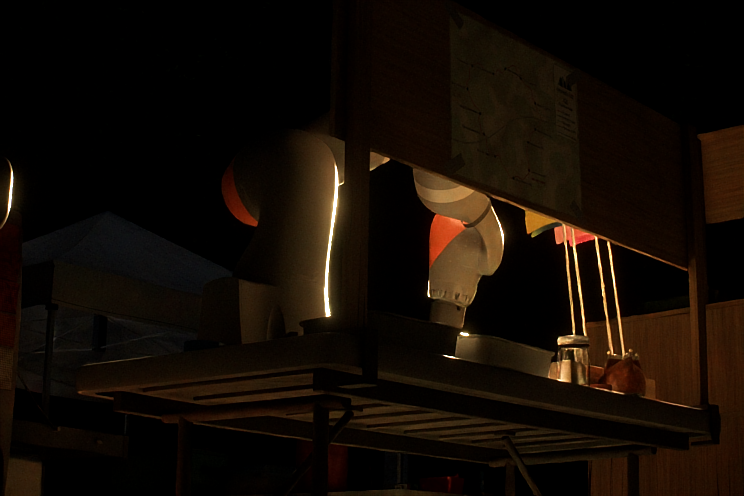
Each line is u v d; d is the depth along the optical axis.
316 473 2.030
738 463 3.911
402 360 2.004
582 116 2.605
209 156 20.053
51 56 29.258
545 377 2.291
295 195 2.341
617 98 2.726
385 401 2.058
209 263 9.629
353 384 1.931
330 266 18.911
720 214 4.200
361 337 1.948
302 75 17.839
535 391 2.250
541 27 17.799
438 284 2.908
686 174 2.885
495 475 19.569
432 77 2.256
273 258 2.325
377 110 2.128
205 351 2.068
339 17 2.101
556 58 2.572
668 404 2.590
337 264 18.546
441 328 2.224
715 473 3.953
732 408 3.972
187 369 2.084
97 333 9.430
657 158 2.810
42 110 31.512
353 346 1.928
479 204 2.840
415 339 2.177
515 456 2.686
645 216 2.723
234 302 2.263
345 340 1.920
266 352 1.980
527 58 2.492
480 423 2.642
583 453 2.809
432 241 2.939
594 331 4.371
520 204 2.383
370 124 2.079
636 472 2.720
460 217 2.833
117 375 2.194
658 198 2.781
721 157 4.246
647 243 2.709
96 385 2.224
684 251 2.828
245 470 5.343
